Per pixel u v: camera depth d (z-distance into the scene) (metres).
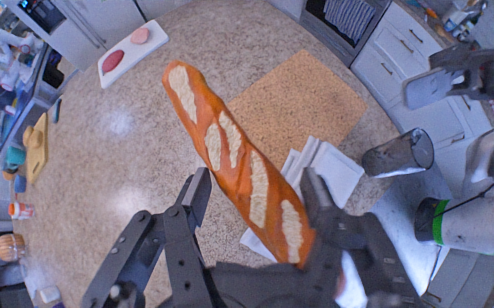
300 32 0.429
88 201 0.334
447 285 0.317
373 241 0.052
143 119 0.383
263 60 0.403
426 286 0.226
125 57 0.447
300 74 0.380
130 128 0.380
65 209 0.330
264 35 0.431
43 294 0.189
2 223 0.599
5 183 0.639
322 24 1.238
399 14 0.600
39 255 0.282
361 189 0.300
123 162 0.356
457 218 0.169
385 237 0.052
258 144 0.340
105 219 0.319
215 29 0.454
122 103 0.405
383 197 0.337
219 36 0.443
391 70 0.922
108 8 0.918
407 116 0.978
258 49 0.416
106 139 0.378
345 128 0.335
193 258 0.051
